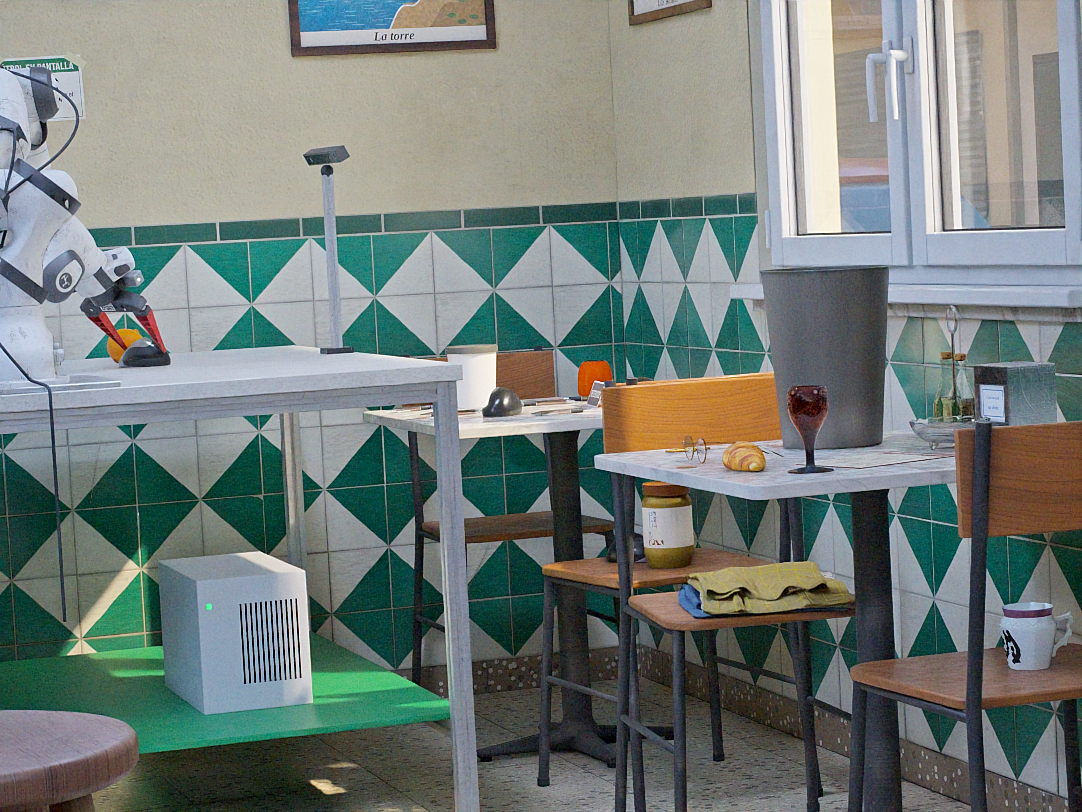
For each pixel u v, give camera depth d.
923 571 5.274
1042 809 4.891
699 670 6.423
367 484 6.546
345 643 6.546
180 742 4.969
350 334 6.515
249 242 6.426
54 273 5.343
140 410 4.875
